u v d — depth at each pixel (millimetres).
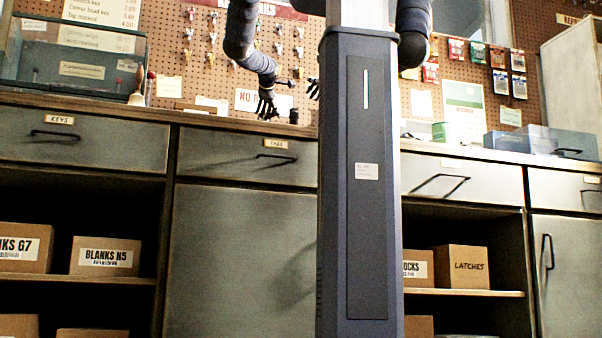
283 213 1672
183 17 2370
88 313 1965
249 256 1608
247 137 1696
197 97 2300
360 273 1003
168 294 1513
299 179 1715
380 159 1068
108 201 1940
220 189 1630
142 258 2068
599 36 2810
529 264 1927
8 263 1542
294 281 1631
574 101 2687
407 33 1313
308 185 1719
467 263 2010
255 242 1623
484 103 2759
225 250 1590
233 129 1684
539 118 2851
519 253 1963
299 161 1730
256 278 1598
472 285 1996
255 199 1655
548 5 3071
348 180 1045
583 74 2647
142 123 1607
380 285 1004
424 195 1839
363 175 1053
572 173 2060
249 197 1651
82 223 2033
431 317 1851
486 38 3052
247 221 1631
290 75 2460
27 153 1490
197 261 1559
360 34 1133
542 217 1967
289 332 1589
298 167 1724
